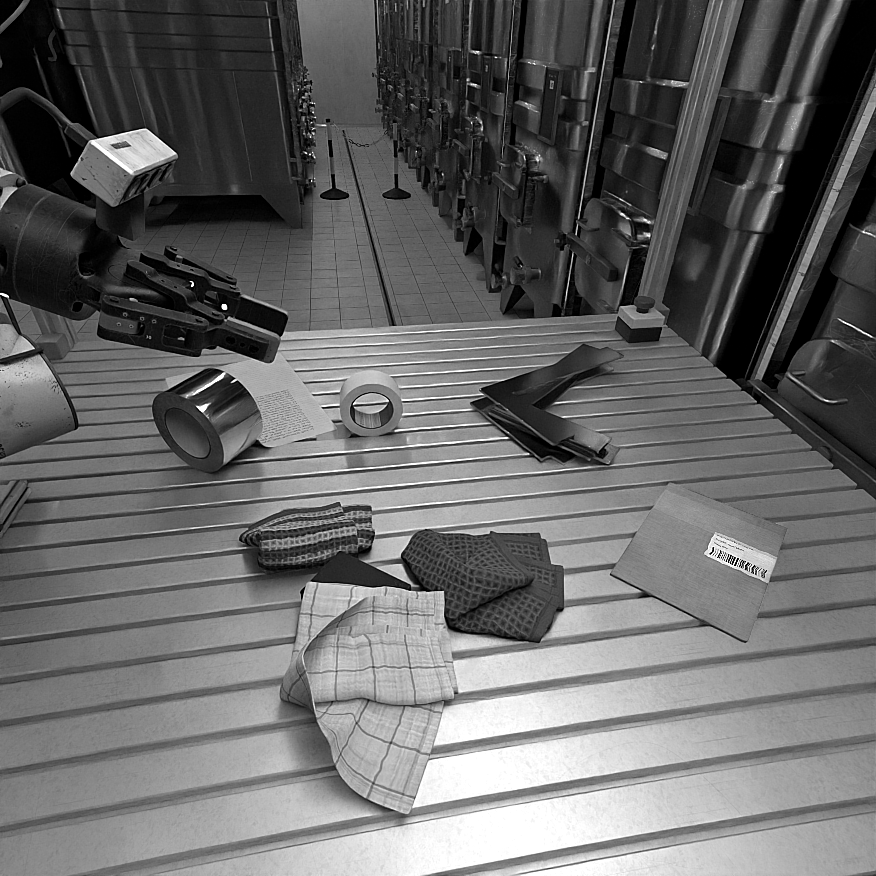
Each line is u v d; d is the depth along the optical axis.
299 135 4.619
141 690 0.544
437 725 0.517
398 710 0.528
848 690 0.565
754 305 1.488
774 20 1.245
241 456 0.840
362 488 0.785
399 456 0.845
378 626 0.561
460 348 1.139
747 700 0.546
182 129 4.370
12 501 0.727
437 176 4.551
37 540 0.699
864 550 0.706
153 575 0.656
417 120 5.641
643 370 1.077
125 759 0.494
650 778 0.498
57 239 0.352
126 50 4.041
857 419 1.034
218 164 4.538
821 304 1.522
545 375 0.982
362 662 0.541
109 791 0.474
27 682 0.550
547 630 0.602
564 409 0.958
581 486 0.795
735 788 0.482
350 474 0.809
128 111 4.256
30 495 0.765
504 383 0.957
